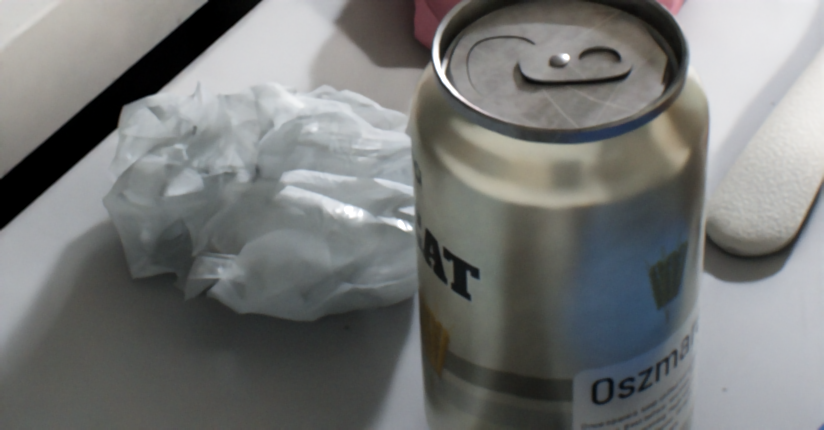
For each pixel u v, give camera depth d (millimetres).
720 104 661
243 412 577
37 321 609
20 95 681
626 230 481
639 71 490
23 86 681
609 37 500
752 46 681
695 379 539
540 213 476
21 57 675
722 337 587
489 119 474
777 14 693
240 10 808
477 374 515
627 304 494
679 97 487
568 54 494
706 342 586
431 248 507
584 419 513
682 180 484
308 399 579
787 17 692
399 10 708
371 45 695
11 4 682
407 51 691
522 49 499
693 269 507
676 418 530
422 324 532
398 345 592
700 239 507
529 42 501
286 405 578
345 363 588
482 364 512
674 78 490
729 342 585
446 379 527
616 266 486
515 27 505
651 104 474
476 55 498
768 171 625
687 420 538
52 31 684
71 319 608
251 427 573
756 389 572
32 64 681
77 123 746
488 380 514
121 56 719
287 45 697
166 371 591
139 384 588
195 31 788
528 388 509
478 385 517
